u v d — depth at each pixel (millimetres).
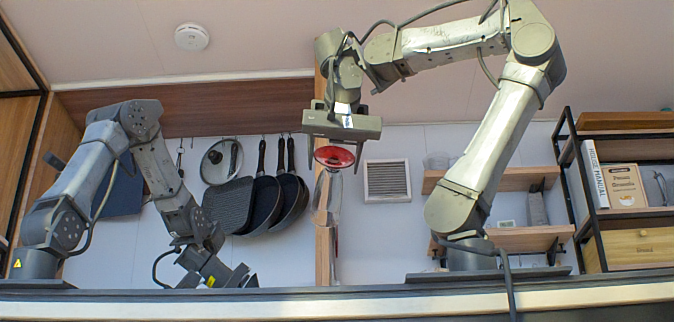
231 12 2144
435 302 664
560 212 2525
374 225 2526
